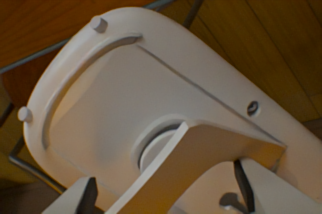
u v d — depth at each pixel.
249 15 1.846
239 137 0.175
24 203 2.939
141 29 0.185
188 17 1.288
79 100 0.187
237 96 0.201
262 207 0.139
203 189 0.200
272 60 1.967
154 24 0.187
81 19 0.572
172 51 0.189
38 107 0.189
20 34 0.611
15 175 3.027
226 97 0.200
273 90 2.074
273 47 1.922
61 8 0.567
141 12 0.188
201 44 0.195
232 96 0.200
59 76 0.186
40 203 2.848
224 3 1.835
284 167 0.215
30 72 1.124
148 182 0.152
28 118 0.190
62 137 0.192
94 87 0.187
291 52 1.918
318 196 0.225
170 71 0.192
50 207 0.159
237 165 0.178
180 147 0.152
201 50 0.194
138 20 0.185
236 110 0.202
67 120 0.190
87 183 0.180
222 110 0.202
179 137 0.149
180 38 0.190
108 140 0.196
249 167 0.173
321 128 2.079
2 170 3.025
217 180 0.199
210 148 0.165
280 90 2.066
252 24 1.871
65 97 0.187
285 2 1.770
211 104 0.200
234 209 0.207
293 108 2.118
